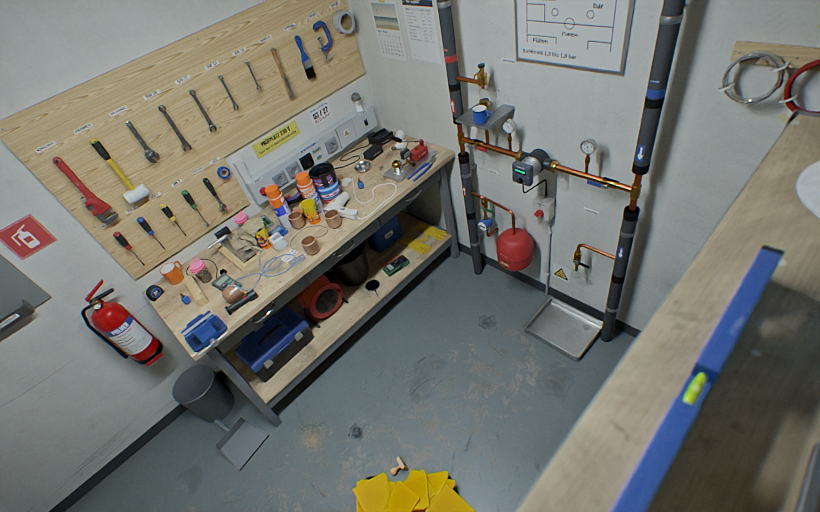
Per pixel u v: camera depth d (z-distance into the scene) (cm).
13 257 186.8
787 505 39.1
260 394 249.3
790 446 42.2
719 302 54.2
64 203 190.1
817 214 60.1
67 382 223.1
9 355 200.3
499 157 241.1
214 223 242.3
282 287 212.5
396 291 291.5
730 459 42.4
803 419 43.5
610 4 153.8
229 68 215.4
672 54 141.0
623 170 192.0
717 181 166.5
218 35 206.1
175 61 198.0
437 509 200.3
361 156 281.6
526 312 280.9
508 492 211.0
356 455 238.7
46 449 229.2
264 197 252.9
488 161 249.4
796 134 72.6
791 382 46.1
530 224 257.5
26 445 221.4
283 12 222.8
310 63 238.8
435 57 228.1
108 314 208.7
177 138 211.5
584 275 251.8
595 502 42.2
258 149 244.6
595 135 191.0
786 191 64.5
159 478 252.7
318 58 246.4
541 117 205.1
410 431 241.9
